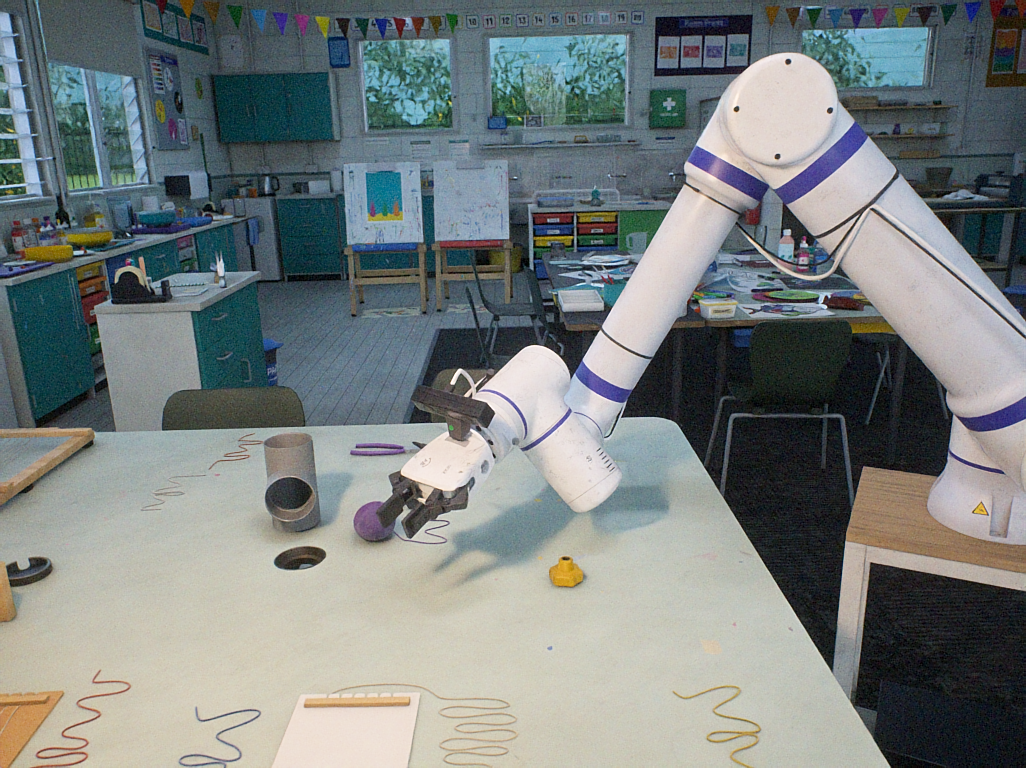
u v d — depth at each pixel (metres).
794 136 1.010
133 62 6.306
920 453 3.429
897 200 1.032
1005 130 8.539
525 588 1.170
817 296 3.376
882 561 1.304
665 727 0.886
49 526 1.406
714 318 3.076
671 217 1.253
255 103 8.044
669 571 1.206
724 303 3.052
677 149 8.550
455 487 1.084
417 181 6.477
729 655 1.006
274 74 7.971
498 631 1.068
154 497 1.511
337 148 8.503
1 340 3.811
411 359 5.162
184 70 7.370
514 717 0.907
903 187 1.041
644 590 1.157
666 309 1.277
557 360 1.257
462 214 6.562
